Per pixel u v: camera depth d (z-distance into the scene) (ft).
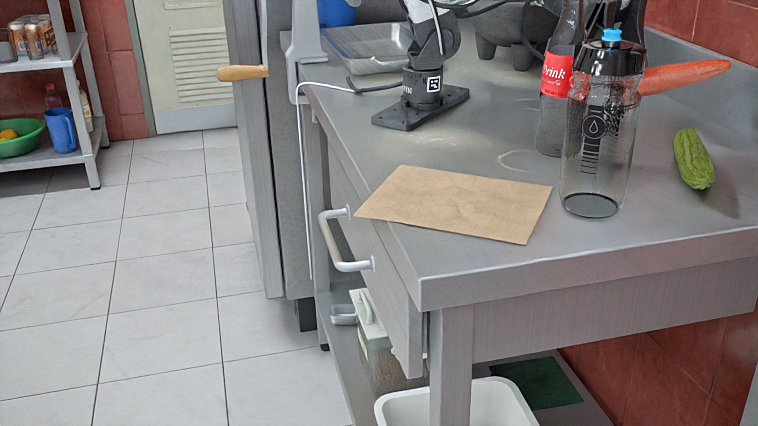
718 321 3.685
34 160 9.330
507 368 5.234
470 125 3.436
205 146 11.044
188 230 8.626
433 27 3.369
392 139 3.297
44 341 6.734
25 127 9.990
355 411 4.878
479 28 4.177
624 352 4.643
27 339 6.768
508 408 4.557
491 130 3.370
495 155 3.102
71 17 10.371
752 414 3.193
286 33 5.211
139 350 6.580
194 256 8.076
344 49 4.741
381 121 3.429
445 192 2.774
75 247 8.320
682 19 3.643
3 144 9.252
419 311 2.296
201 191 9.602
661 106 3.616
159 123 11.383
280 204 6.035
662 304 2.802
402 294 2.514
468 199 2.715
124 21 10.573
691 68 3.135
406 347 2.571
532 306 2.640
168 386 6.130
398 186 2.832
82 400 5.998
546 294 2.631
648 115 3.503
